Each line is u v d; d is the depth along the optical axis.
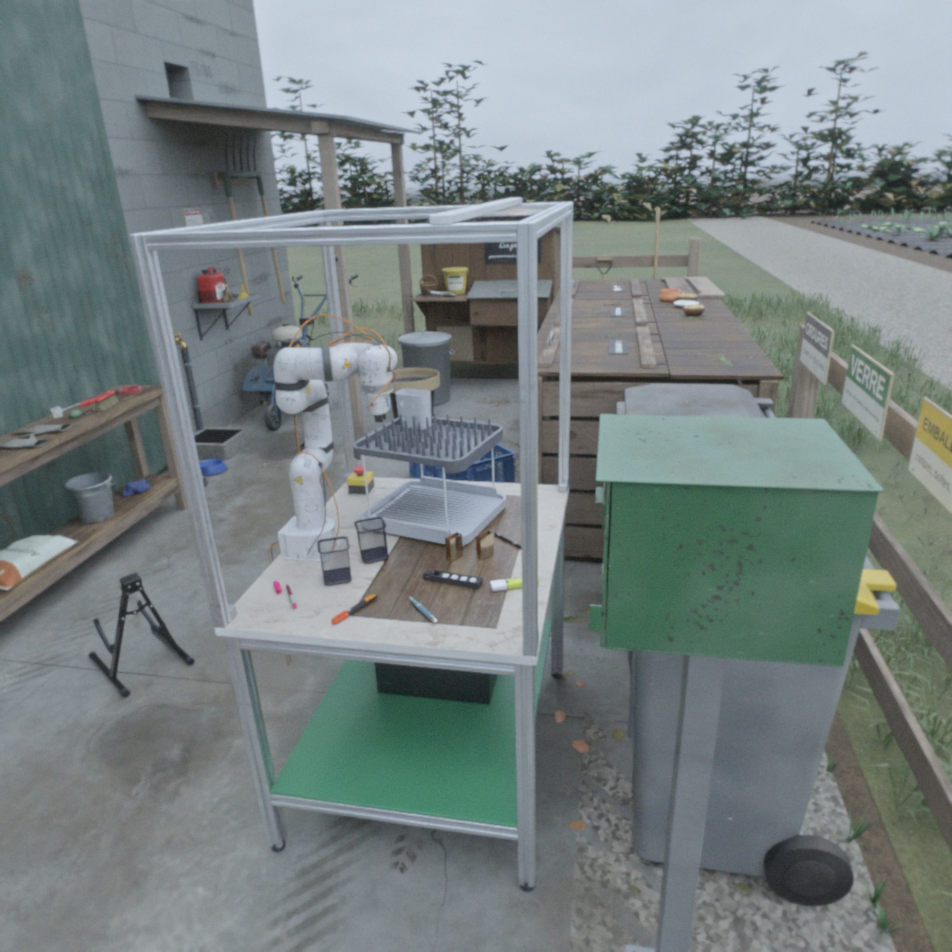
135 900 1.816
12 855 1.953
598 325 3.886
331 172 4.301
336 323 2.222
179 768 2.232
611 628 1.060
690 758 1.265
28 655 2.812
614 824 1.979
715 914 1.725
